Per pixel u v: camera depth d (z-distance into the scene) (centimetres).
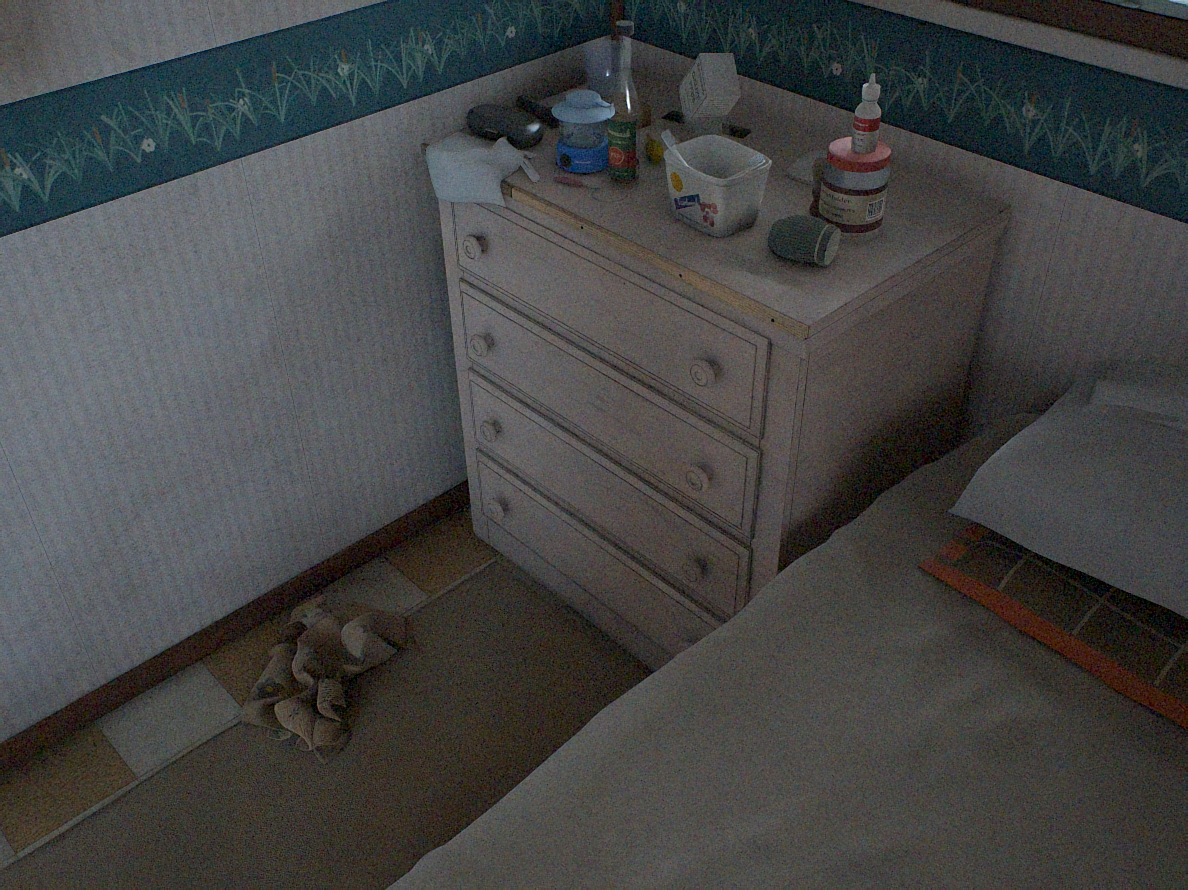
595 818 137.8
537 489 241.9
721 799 140.0
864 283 172.0
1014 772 142.4
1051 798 139.3
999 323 208.2
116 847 209.4
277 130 203.1
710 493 195.7
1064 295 196.3
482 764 222.0
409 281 239.1
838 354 175.4
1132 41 169.6
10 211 178.0
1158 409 160.9
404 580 262.2
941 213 189.2
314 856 207.2
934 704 150.5
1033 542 160.1
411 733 228.1
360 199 221.6
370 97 213.2
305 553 253.0
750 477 186.7
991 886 130.3
